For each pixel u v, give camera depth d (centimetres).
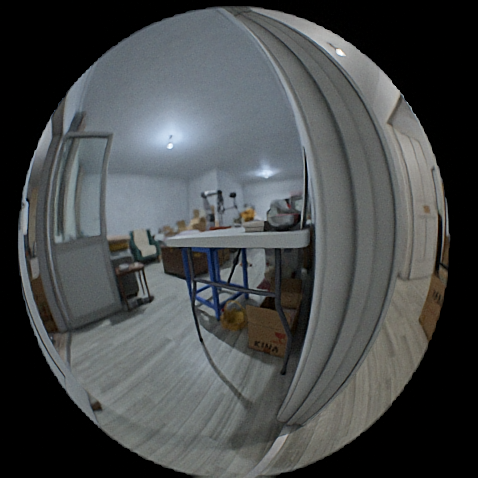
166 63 51.2
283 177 570.4
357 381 25.2
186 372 58.6
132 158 232.5
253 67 78.6
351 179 12.1
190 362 67.0
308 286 149.2
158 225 420.8
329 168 13.8
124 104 82.2
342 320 14.9
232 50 51.6
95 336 61.2
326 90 9.1
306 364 18.8
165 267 253.5
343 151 12.0
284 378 50.1
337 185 13.7
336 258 15.2
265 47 10.5
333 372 14.3
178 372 57.6
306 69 9.3
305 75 10.2
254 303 135.5
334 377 14.9
